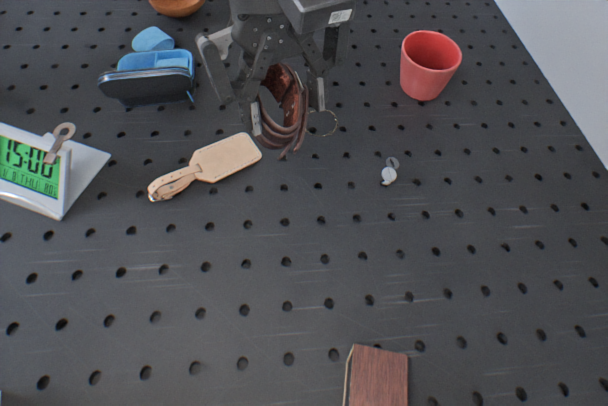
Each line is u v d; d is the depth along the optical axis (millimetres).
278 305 527
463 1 1073
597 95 748
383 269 571
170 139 693
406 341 511
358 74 844
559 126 789
